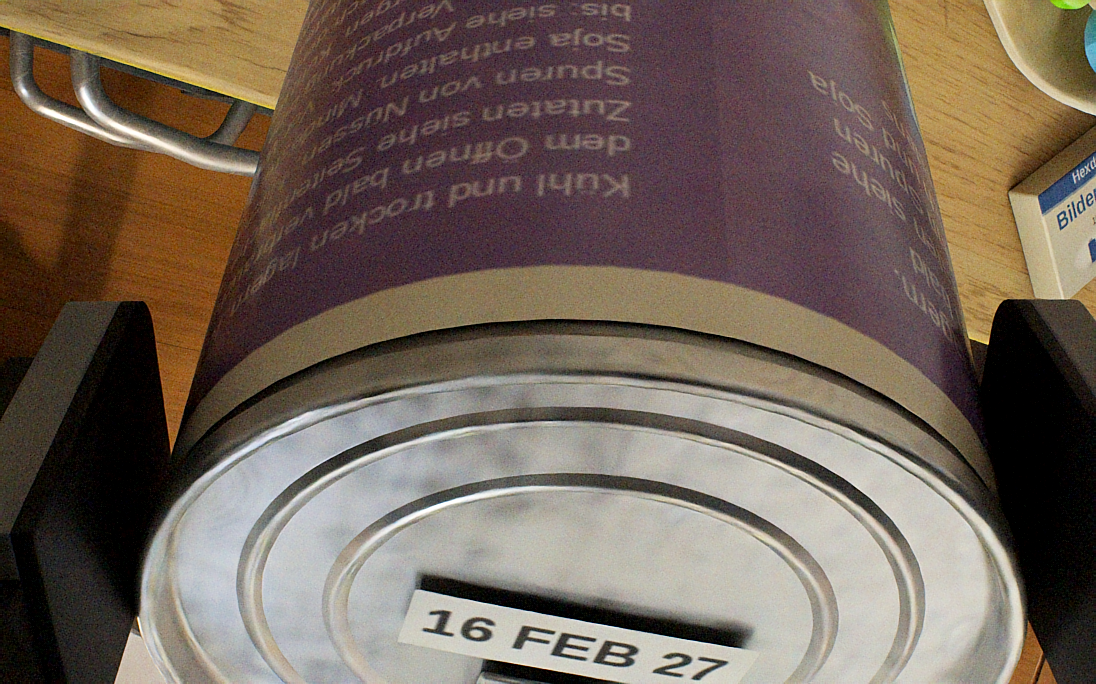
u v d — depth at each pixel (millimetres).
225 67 456
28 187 1240
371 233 106
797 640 120
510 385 98
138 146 699
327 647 124
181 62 447
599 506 107
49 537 94
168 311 1333
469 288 98
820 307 101
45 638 94
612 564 113
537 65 115
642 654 120
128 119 541
